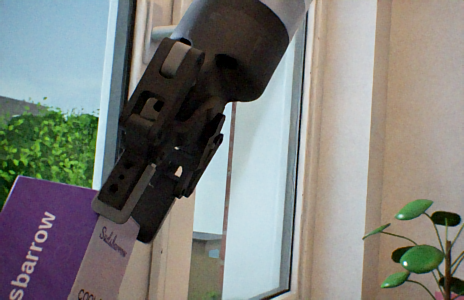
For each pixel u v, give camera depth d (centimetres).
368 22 104.8
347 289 101.1
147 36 53.8
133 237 34.5
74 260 28.3
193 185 38.9
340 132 105.0
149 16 54.0
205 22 32.9
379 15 107.4
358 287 100.2
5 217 30.2
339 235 102.9
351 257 101.4
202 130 35.4
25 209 30.3
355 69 105.0
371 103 102.9
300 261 99.9
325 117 106.7
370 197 105.0
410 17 118.0
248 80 33.7
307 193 101.2
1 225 30.0
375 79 105.8
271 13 33.8
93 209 29.0
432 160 112.8
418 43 116.6
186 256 60.0
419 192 113.2
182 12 57.6
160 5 56.3
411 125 115.4
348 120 104.5
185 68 28.4
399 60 118.1
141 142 28.4
